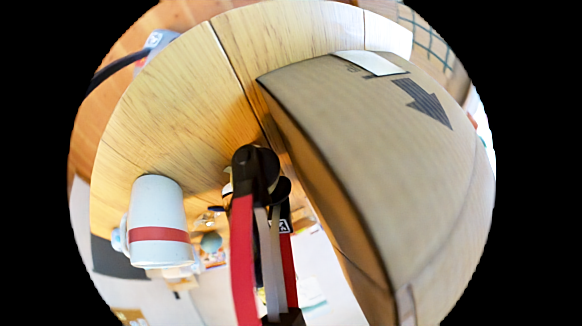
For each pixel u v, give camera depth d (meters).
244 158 0.088
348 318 0.643
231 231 0.063
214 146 0.123
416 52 0.162
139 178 0.090
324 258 0.965
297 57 0.077
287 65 0.079
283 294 0.075
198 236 0.334
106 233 0.094
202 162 0.131
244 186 0.081
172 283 0.616
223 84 0.077
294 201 0.398
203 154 0.124
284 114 0.062
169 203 0.104
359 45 0.069
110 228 0.099
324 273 0.910
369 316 0.051
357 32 0.055
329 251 0.980
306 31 0.056
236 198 0.076
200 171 0.141
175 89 0.060
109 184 0.063
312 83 0.061
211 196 0.194
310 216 0.870
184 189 0.151
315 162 0.054
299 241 1.070
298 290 0.887
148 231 0.070
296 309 0.070
